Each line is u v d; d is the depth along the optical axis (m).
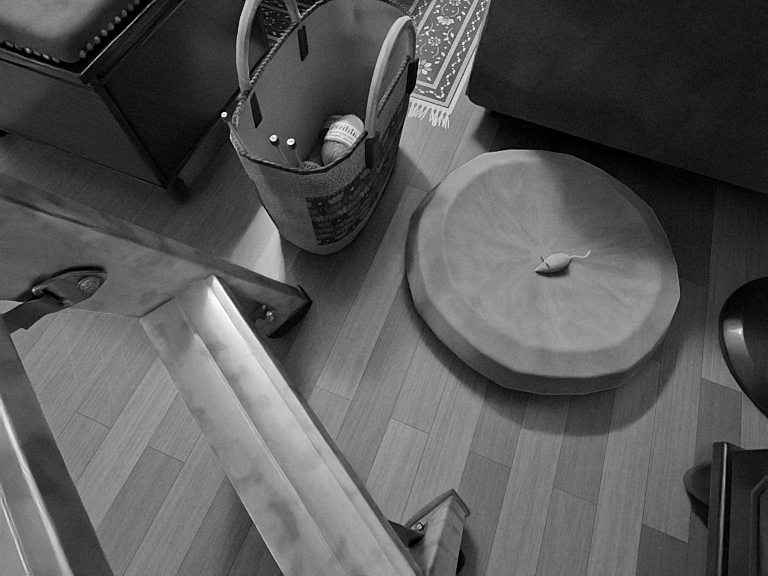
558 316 0.677
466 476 0.650
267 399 0.409
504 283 0.708
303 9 1.094
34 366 0.704
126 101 0.599
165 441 0.661
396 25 0.526
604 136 0.827
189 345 0.430
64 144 0.737
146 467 0.645
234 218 0.833
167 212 0.835
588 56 0.709
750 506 0.506
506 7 0.693
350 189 0.627
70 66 0.518
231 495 0.632
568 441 0.675
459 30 1.074
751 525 0.493
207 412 0.403
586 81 0.747
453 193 0.745
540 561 0.607
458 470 0.654
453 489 0.589
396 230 0.830
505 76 0.798
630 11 0.631
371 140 0.585
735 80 0.657
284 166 0.548
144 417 0.675
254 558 0.600
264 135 0.701
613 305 0.680
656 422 0.691
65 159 0.883
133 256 0.369
